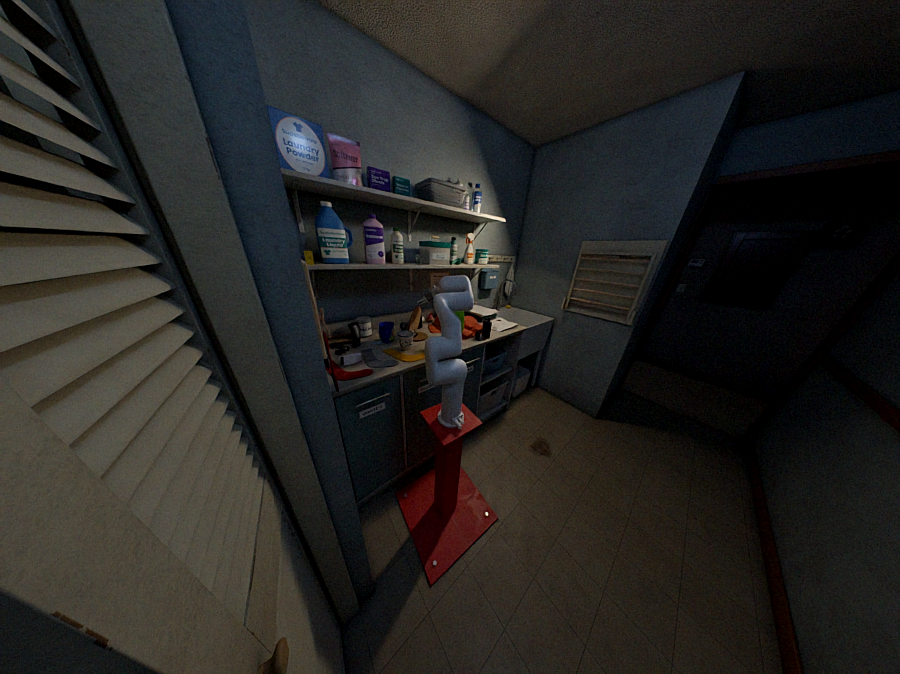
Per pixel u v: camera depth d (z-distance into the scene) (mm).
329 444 522
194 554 214
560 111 1411
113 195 208
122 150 228
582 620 866
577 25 885
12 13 173
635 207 1460
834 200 1861
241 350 343
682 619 882
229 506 284
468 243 1607
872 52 929
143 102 223
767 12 805
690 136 1217
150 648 147
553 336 2130
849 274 1875
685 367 2814
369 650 777
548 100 1318
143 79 219
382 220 1287
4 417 105
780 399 1590
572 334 1977
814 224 1951
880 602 652
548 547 1079
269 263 339
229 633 224
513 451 1596
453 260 1623
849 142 1228
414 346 1235
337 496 595
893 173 1667
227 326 323
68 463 125
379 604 878
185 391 256
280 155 847
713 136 1156
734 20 837
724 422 2011
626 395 2335
